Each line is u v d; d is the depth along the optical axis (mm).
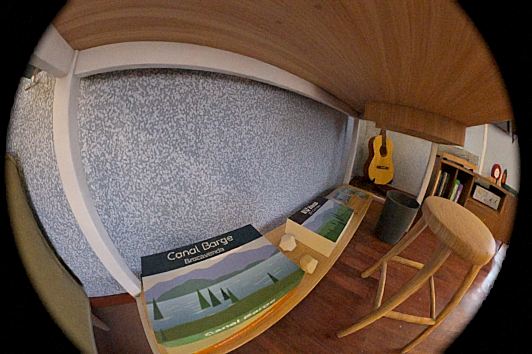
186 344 100
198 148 338
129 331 124
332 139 813
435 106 205
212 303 166
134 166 242
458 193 434
